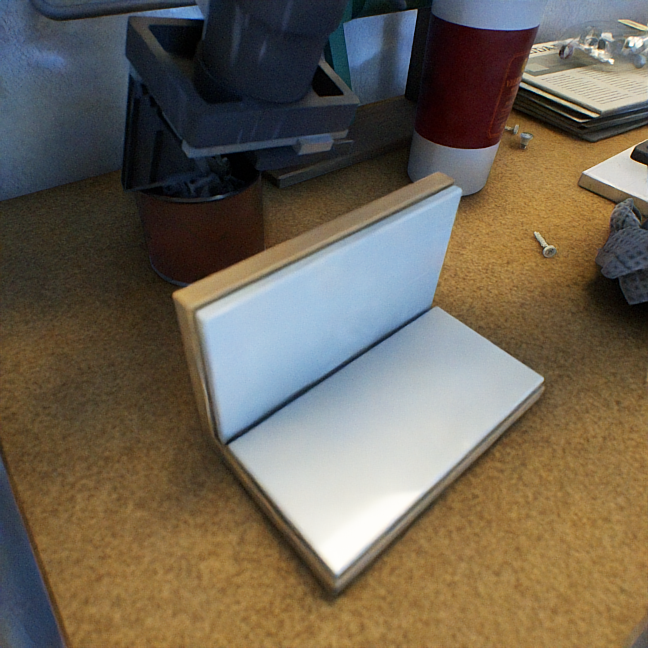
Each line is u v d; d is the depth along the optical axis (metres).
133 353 0.295
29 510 0.225
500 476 0.247
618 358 0.308
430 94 0.396
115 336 0.305
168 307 0.325
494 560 0.217
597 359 0.307
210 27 0.220
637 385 0.293
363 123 0.522
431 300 0.307
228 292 0.190
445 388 0.261
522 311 0.336
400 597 0.205
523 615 0.202
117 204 0.412
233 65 0.222
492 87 0.373
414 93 0.564
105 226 0.389
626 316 0.336
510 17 0.339
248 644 0.191
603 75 0.597
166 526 0.222
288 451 0.231
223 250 0.323
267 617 0.198
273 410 0.250
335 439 0.236
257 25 0.206
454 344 0.285
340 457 0.229
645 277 0.304
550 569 0.215
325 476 0.222
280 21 0.202
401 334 0.289
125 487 0.235
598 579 0.213
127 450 0.249
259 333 0.206
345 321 0.249
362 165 0.480
